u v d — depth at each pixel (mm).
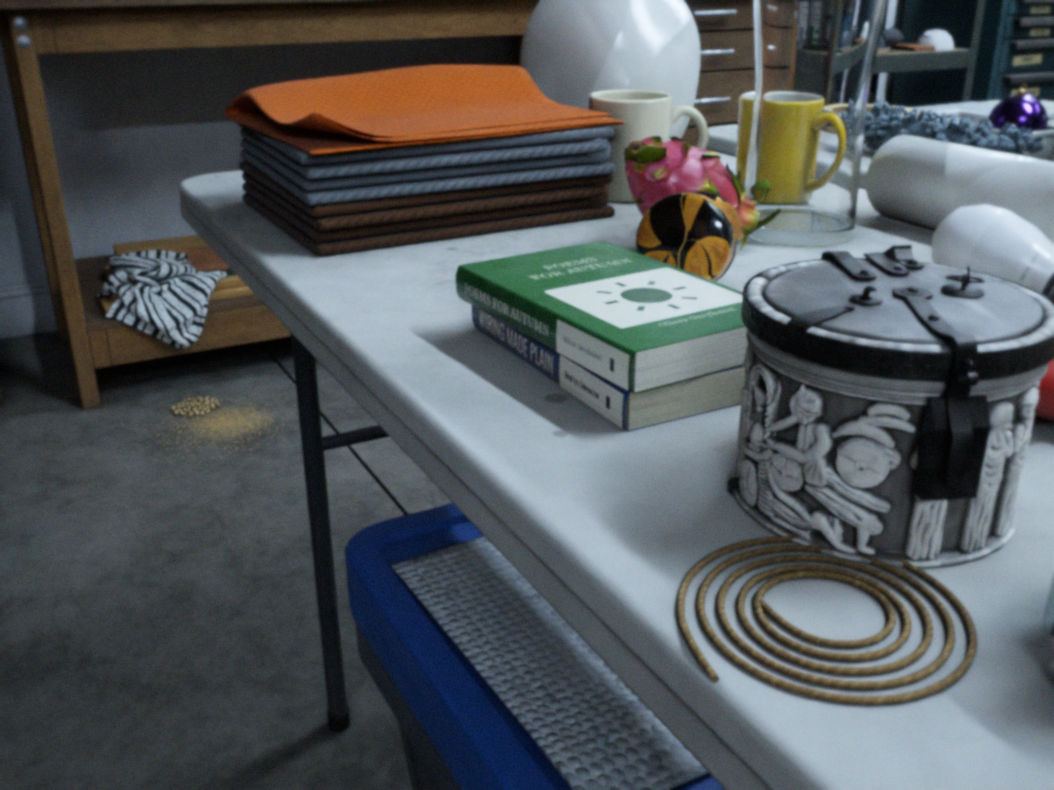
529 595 1020
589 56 1067
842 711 325
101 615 1627
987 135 1077
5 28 2455
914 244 844
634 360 497
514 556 473
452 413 535
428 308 694
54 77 2650
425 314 682
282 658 1527
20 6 1986
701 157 794
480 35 2497
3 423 2292
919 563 399
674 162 783
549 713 862
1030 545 416
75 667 1508
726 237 683
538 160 876
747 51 2885
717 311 550
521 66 1151
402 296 718
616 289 585
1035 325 386
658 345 502
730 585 387
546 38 1100
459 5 2446
